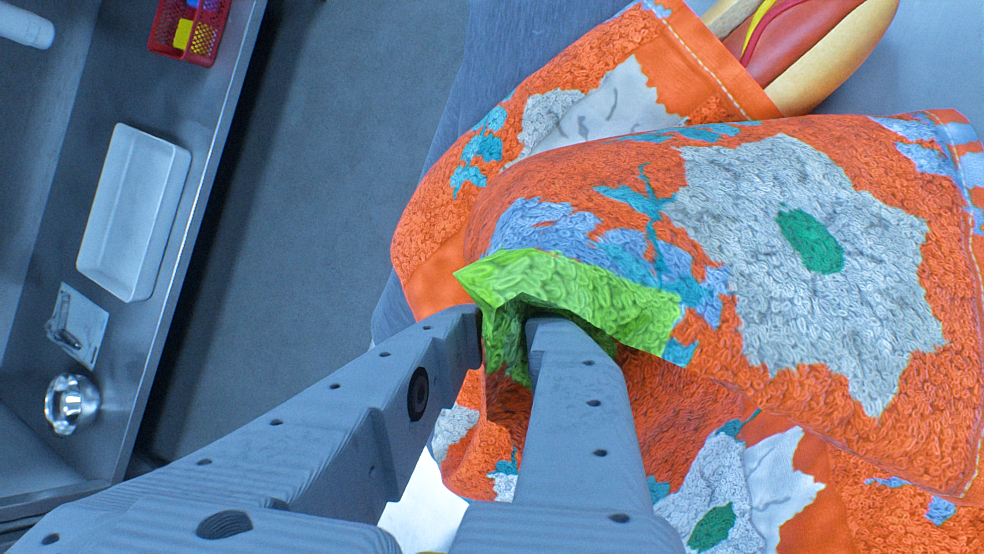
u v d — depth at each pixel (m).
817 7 0.193
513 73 0.272
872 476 0.191
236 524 0.055
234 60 1.410
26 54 1.626
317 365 1.460
